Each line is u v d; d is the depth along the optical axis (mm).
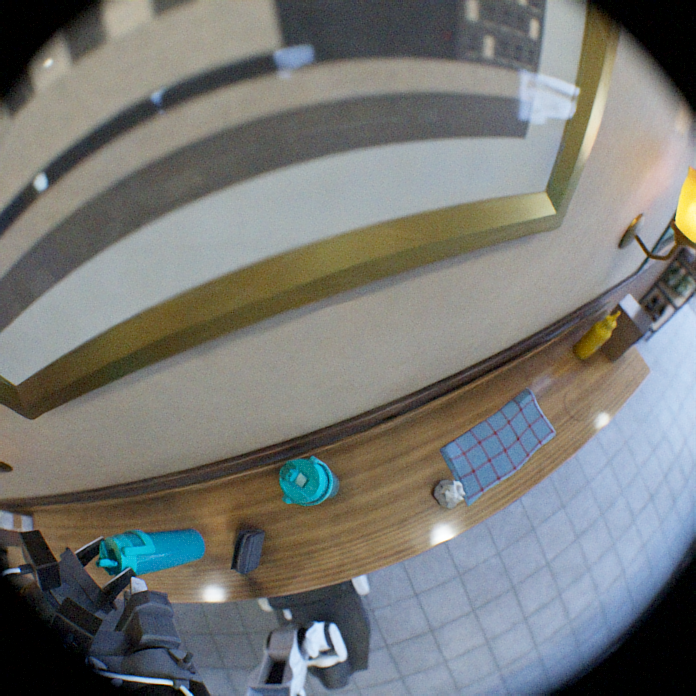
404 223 166
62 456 277
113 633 101
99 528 477
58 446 251
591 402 545
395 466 558
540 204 184
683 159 194
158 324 154
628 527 863
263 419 384
